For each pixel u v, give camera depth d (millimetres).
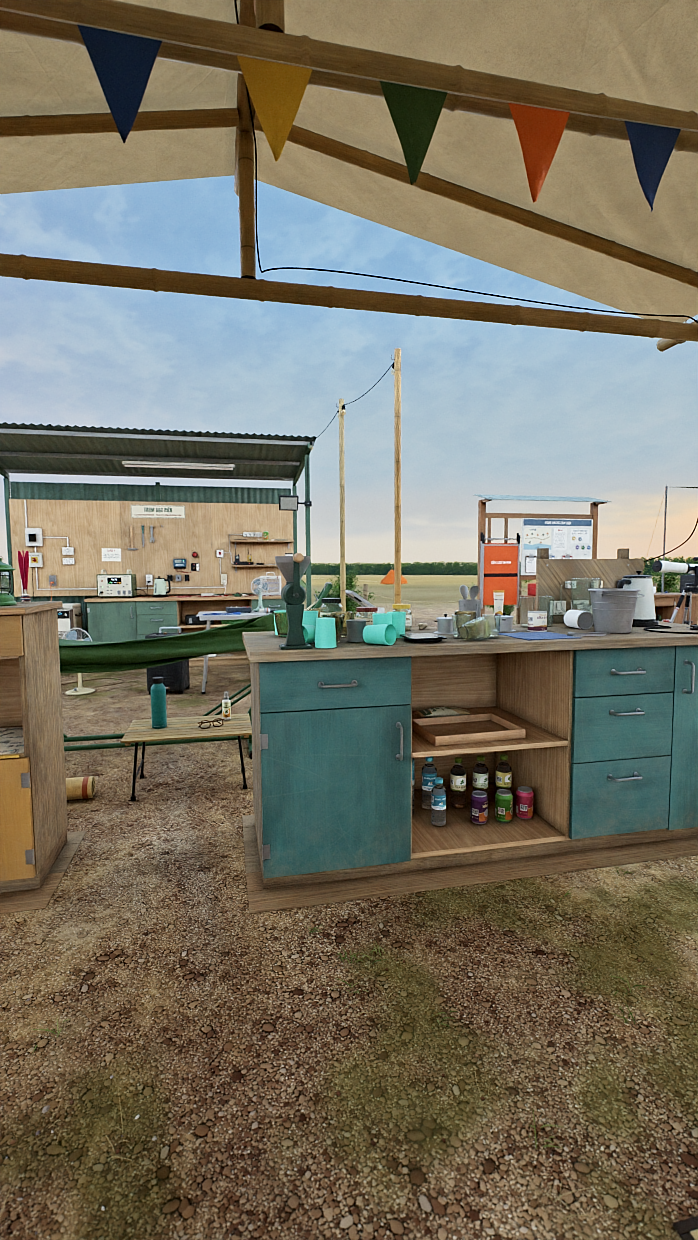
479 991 1537
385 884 2062
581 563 2844
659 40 1651
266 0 1230
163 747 3729
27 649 1971
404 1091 1242
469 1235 971
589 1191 1039
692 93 1783
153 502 7258
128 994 1535
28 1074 1291
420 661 2688
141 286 2210
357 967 1634
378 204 2598
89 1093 1243
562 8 1623
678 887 2036
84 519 7101
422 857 2160
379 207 2617
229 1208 1015
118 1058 1332
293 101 1203
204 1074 1288
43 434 5795
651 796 2285
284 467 7241
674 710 2276
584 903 1941
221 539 7473
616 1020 1434
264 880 2035
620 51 1704
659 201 2243
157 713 2990
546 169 1336
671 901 1950
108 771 3280
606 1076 1276
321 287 2336
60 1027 1425
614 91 1831
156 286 2213
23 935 1790
